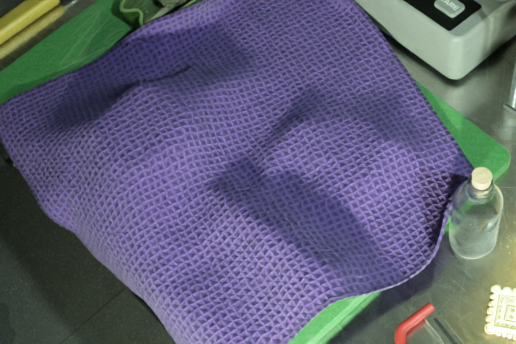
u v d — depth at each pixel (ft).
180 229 2.313
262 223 2.247
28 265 5.714
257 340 2.166
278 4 2.713
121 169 2.317
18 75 2.640
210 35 2.662
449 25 2.431
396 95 2.520
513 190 2.419
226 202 2.311
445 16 2.448
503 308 2.232
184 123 2.354
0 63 2.728
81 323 5.500
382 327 2.240
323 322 2.205
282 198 2.335
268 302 2.191
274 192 2.351
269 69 2.580
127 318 5.508
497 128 2.519
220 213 2.305
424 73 2.622
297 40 2.636
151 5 2.718
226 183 2.370
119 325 5.486
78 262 5.711
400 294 2.282
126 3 2.651
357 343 2.222
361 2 2.643
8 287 5.639
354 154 2.389
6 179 6.059
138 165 2.311
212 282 2.253
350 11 2.668
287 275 2.173
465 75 2.615
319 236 2.261
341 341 2.225
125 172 2.314
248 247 2.248
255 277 2.225
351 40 2.628
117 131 2.351
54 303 5.573
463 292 2.278
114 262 2.374
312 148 2.401
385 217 2.330
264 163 2.400
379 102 2.503
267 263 2.210
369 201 2.335
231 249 2.276
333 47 2.617
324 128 2.433
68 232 5.824
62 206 2.446
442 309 2.258
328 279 2.138
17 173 6.079
